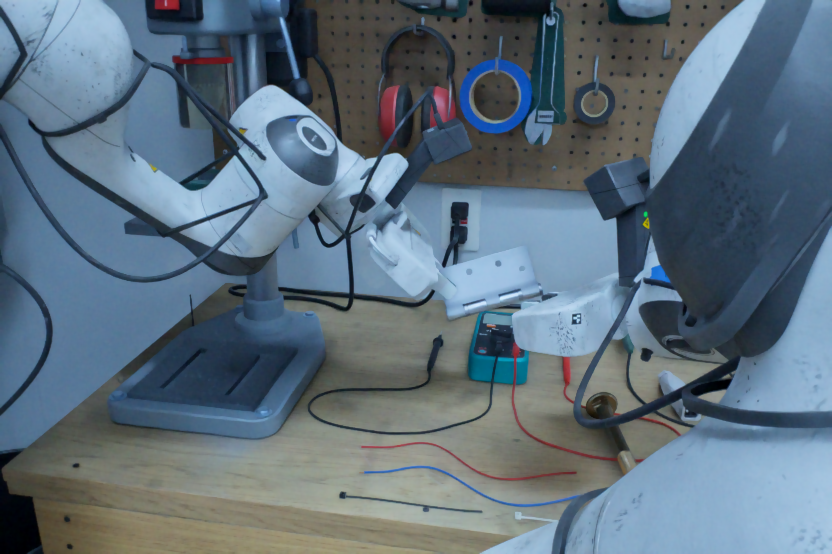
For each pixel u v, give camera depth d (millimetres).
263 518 789
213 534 809
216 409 902
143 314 1482
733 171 185
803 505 181
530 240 1288
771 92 177
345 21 1189
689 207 199
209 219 710
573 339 695
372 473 831
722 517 199
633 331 694
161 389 931
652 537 227
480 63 1122
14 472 826
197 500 793
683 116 204
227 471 830
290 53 894
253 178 685
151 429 909
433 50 1181
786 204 180
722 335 199
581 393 501
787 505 184
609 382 1046
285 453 865
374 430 910
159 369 982
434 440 897
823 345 190
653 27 1113
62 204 1427
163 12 795
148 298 1467
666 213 210
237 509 788
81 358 1547
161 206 693
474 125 1153
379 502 782
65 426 912
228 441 887
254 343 1082
